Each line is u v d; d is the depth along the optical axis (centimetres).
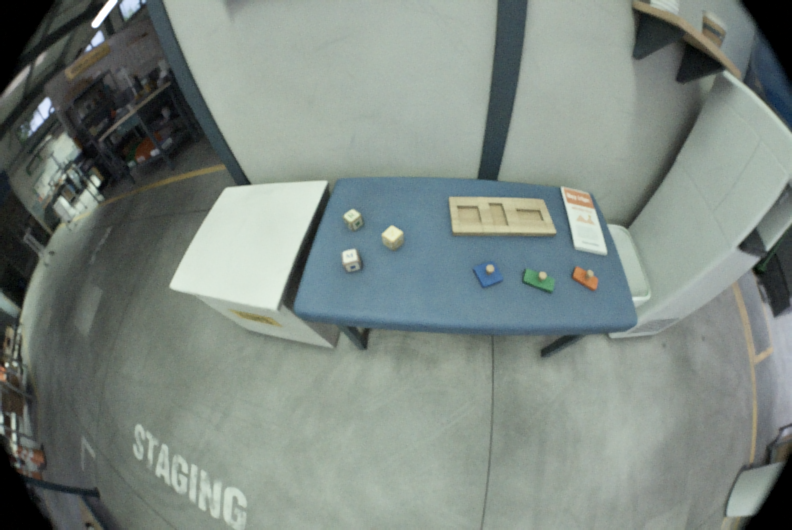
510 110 52.4
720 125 20.6
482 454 65.9
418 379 81.3
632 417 60.8
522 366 79.4
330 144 69.0
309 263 55.6
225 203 71.5
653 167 53.0
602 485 50.3
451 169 73.0
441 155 69.1
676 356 67.3
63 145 231.5
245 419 75.6
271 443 71.1
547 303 45.7
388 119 60.9
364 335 90.9
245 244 60.7
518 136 59.4
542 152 61.9
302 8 35.0
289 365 86.5
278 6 33.7
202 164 179.1
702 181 32.4
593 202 58.8
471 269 51.3
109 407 71.1
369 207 62.8
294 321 64.8
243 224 64.8
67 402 64.2
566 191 60.0
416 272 52.0
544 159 63.7
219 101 54.2
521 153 63.8
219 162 173.8
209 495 57.0
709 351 61.8
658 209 52.4
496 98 50.5
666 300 49.1
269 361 87.6
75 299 117.4
